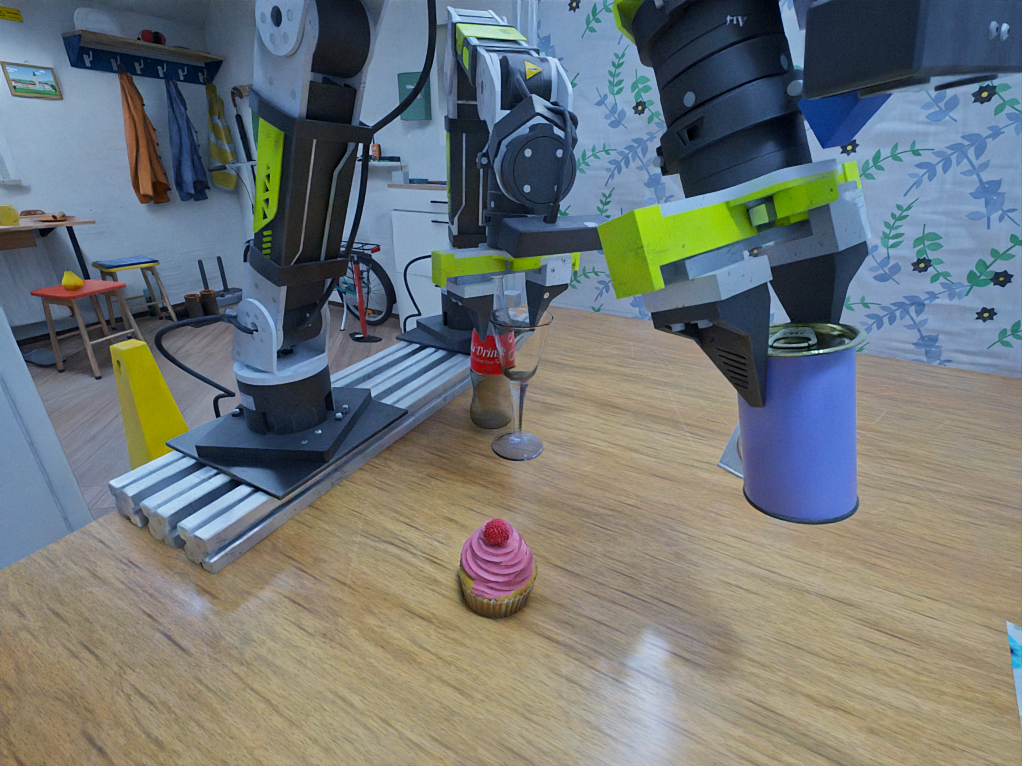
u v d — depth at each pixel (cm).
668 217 18.8
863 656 34.2
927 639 35.4
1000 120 70.5
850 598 38.7
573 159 40.1
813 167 20.5
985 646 35.0
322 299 46.1
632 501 49.6
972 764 28.1
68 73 281.3
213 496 45.0
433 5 33.2
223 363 265.3
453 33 54.1
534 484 52.0
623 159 97.3
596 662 33.6
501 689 31.8
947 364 83.6
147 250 335.9
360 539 44.2
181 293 361.6
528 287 55.4
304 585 39.4
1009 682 32.6
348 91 36.2
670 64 21.4
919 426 64.4
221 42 334.7
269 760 27.9
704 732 29.5
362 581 39.8
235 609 37.2
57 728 29.4
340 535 44.7
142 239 331.8
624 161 97.3
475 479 52.7
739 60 19.7
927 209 77.8
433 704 30.9
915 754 28.5
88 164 297.9
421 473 53.6
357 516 47.1
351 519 46.7
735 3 19.4
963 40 13.6
